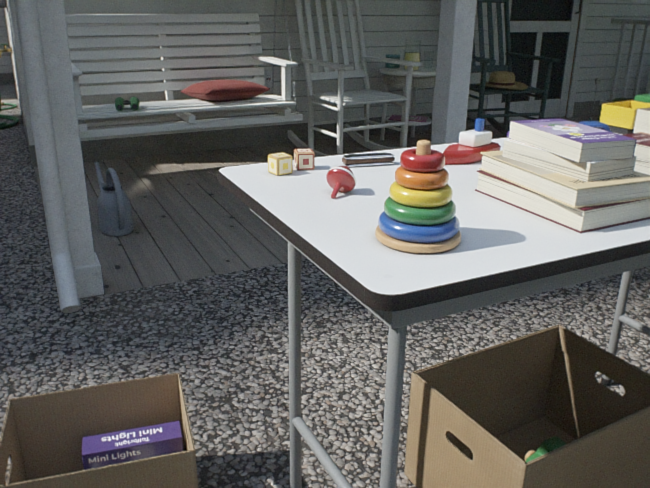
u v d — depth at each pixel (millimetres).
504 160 1015
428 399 1344
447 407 1289
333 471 1164
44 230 2983
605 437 1216
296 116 3843
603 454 1235
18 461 1345
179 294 2366
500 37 4936
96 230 2991
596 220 901
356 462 1524
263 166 1216
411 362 1945
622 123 1445
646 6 5993
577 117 6012
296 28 4549
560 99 5891
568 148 913
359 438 1608
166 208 3309
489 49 4919
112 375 1858
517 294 860
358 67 4471
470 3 2663
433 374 1414
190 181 3789
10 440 1292
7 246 2789
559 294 2403
